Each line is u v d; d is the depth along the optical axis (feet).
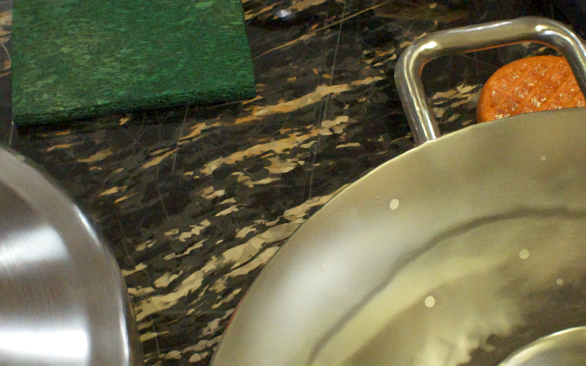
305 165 1.328
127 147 1.353
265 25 1.490
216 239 1.259
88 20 1.460
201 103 1.392
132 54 1.415
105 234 1.268
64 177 1.325
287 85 1.416
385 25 1.485
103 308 1.105
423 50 1.081
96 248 1.153
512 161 1.042
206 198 1.299
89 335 1.084
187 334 1.179
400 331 1.046
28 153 1.351
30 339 1.054
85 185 1.316
